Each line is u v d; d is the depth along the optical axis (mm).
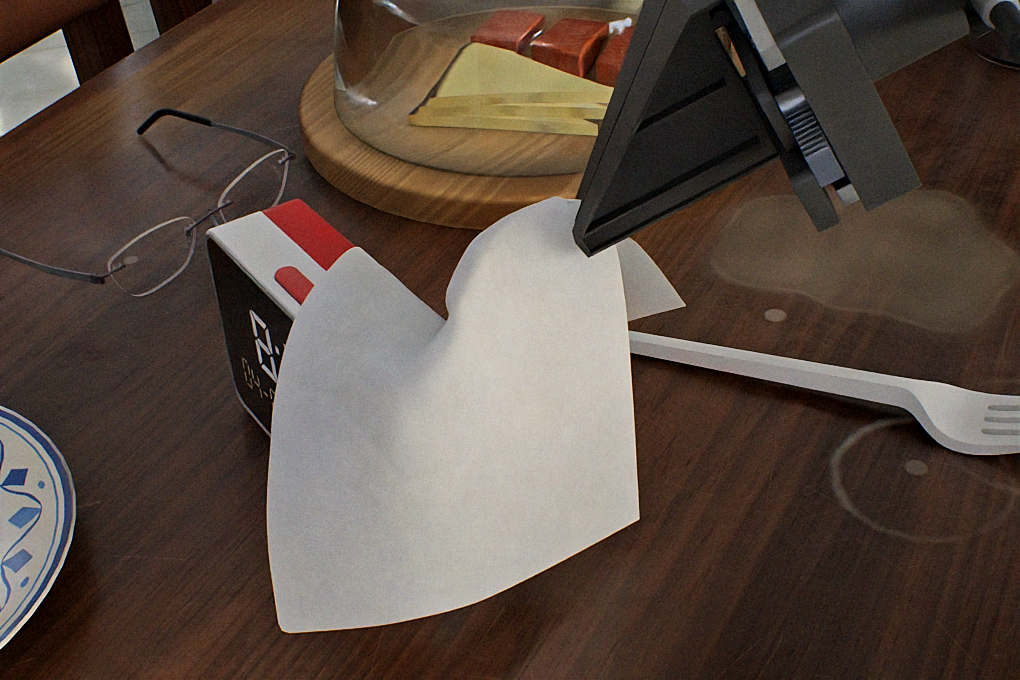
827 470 523
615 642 459
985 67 804
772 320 604
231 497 527
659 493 518
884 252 644
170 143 770
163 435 559
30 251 683
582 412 470
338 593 439
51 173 749
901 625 457
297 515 441
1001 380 562
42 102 2613
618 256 498
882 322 599
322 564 439
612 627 464
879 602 466
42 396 584
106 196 725
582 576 485
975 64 807
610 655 454
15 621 451
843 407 553
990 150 721
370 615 438
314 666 456
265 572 493
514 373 446
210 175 737
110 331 622
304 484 441
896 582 473
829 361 578
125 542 509
